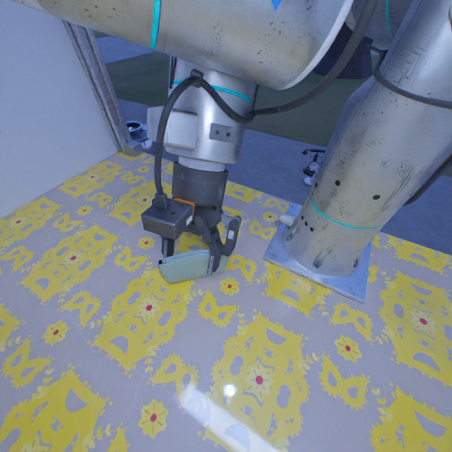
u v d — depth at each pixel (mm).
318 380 283
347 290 357
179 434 249
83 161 599
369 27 220
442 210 1565
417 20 155
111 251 423
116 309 346
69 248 428
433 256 414
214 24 119
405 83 174
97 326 329
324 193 294
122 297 360
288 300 356
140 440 245
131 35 127
